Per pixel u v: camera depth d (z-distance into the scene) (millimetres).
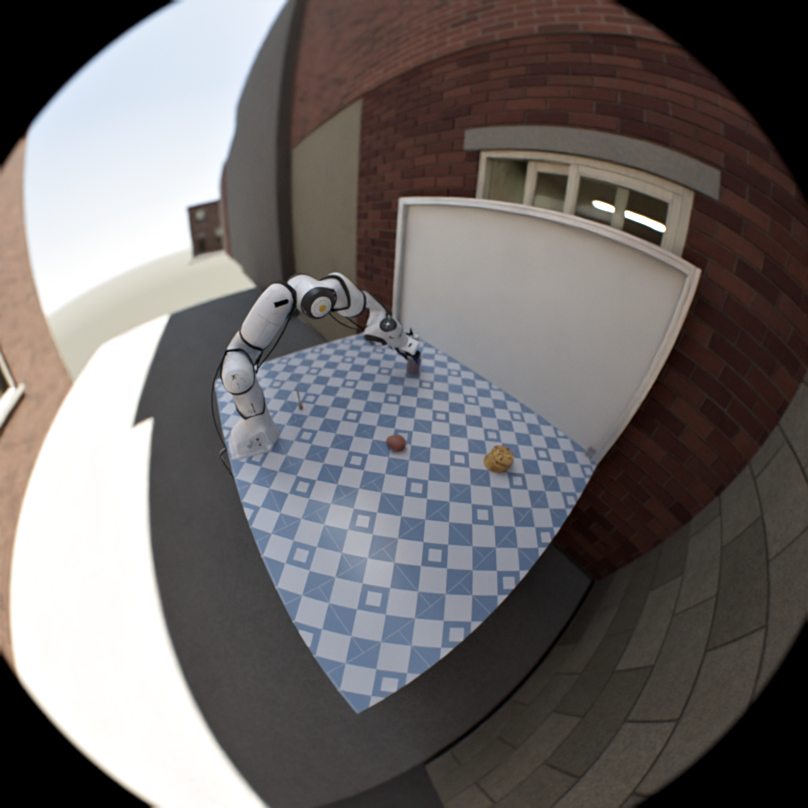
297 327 3600
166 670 531
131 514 1188
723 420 428
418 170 1142
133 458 1560
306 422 1043
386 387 1258
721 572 233
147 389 2322
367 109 1092
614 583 879
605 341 773
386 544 684
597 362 832
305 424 1034
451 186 1048
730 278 267
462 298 1290
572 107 373
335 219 2068
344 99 1143
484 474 891
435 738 532
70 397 2056
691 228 324
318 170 1942
